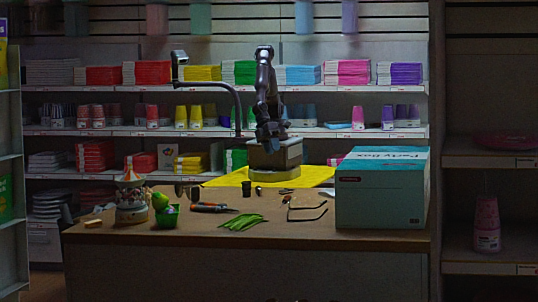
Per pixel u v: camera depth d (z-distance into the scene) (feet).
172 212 6.571
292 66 12.377
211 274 6.286
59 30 13.723
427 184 7.024
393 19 13.072
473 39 6.401
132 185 6.624
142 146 13.690
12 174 7.272
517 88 6.389
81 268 6.406
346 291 6.174
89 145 12.700
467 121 6.451
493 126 6.430
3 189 7.091
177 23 13.480
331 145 13.327
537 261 5.351
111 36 13.625
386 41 13.182
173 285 6.327
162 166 12.864
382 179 6.439
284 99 13.363
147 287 6.353
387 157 7.060
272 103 9.182
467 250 5.629
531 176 6.424
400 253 6.106
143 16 13.538
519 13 6.348
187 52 13.494
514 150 5.635
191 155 12.747
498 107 6.416
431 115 5.135
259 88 8.312
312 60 13.266
